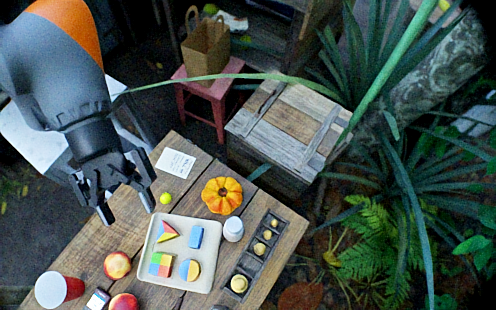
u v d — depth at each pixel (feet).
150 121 5.517
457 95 3.560
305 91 3.597
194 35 3.767
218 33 3.987
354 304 4.143
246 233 2.130
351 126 4.026
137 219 2.148
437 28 4.238
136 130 5.409
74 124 1.119
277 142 3.244
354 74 5.039
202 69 3.782
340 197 4.706
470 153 3.561
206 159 2.397
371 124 4.484
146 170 1.224
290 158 3.157
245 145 3.317
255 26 5.179
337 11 4.427
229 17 5.175
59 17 0.968
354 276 3.836
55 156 2.488
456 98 3.595
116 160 1.223
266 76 3.349
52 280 1.709
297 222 2.180
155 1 6.123
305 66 4.747
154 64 6.199
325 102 3.529
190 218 2.115
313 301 4.067
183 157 2.393
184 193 2.258
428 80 3.208
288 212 2.214
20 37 0.887
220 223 2.105
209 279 1.926
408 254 3.770
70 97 1.042
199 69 3.817
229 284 1.940
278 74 3.710
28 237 4.400
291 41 3.599
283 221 2.112
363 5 7.576
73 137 1.115
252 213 2.201
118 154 1.217
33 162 2.451
